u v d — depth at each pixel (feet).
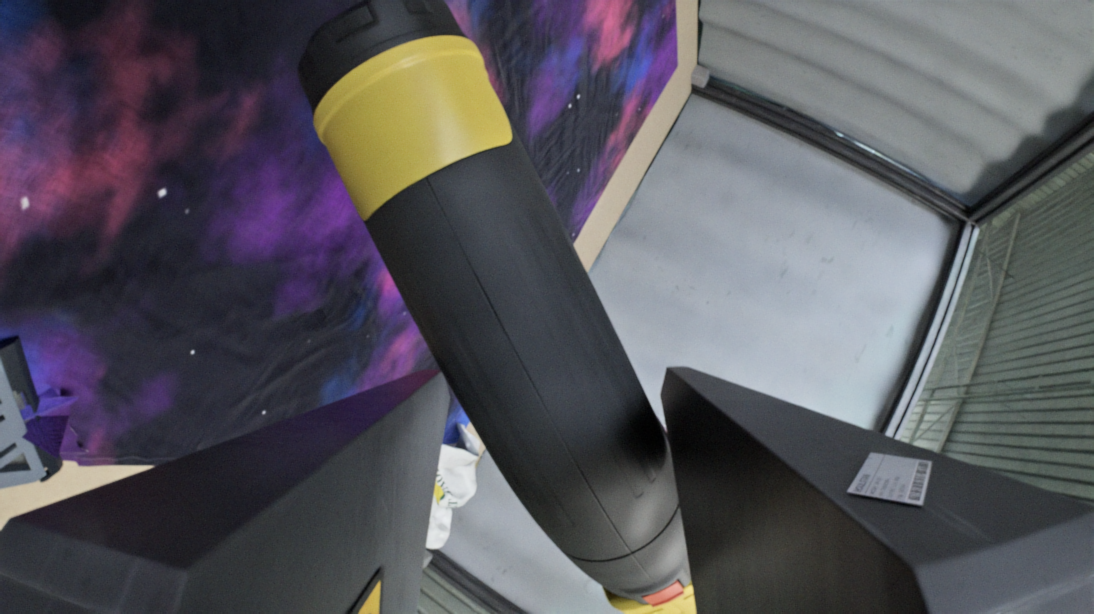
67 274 0.510
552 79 1.470
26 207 0.437
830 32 1.924
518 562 2.659
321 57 0.281
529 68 1.333
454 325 0.303
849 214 2.561
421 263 0.298
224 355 0.882
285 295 0.952
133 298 0.626
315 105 0.299
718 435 0.248
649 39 1.950
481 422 0.326
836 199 2.613
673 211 2.885
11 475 0.489
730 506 0.223
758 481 0.191
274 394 1.068
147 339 0.685
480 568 2.716
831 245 2.573
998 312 14.034
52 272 0.487
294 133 0.797
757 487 0.192
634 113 2.240
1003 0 1.202
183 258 0.707
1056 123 1.448
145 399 0.738
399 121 0.280
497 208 0.295
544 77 1.425
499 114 0.315
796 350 2.551
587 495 0.318
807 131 2.593
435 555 2.647
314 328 1.089
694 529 0.285
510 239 0.297
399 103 0.279
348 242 1.070
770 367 2.551
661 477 0.344
